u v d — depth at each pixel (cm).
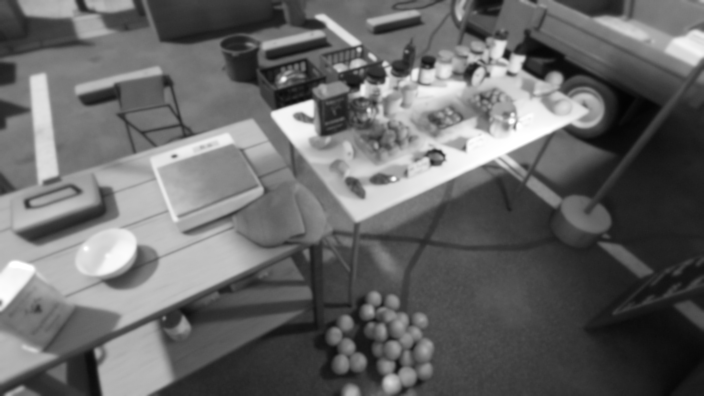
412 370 145.8
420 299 173.5
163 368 127.0
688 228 211.2
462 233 200.9
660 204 223.2
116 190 114.8
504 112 134.9
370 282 178.2
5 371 78.4
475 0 323.7
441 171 127.9
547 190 226.2
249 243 104.2
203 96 274.7
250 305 144.3
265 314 142.1
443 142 138.6
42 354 81.3
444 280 180.9
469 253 192.3
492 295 176.7
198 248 102.2
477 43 171.1
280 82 258.7
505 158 244.3
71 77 284.0
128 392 121.3
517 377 151.8
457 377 150.8
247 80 289.5
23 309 74.7
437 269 184.9
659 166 247.3
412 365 148.3
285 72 261.0
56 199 103.4
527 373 153.1
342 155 130.9
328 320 164.5
